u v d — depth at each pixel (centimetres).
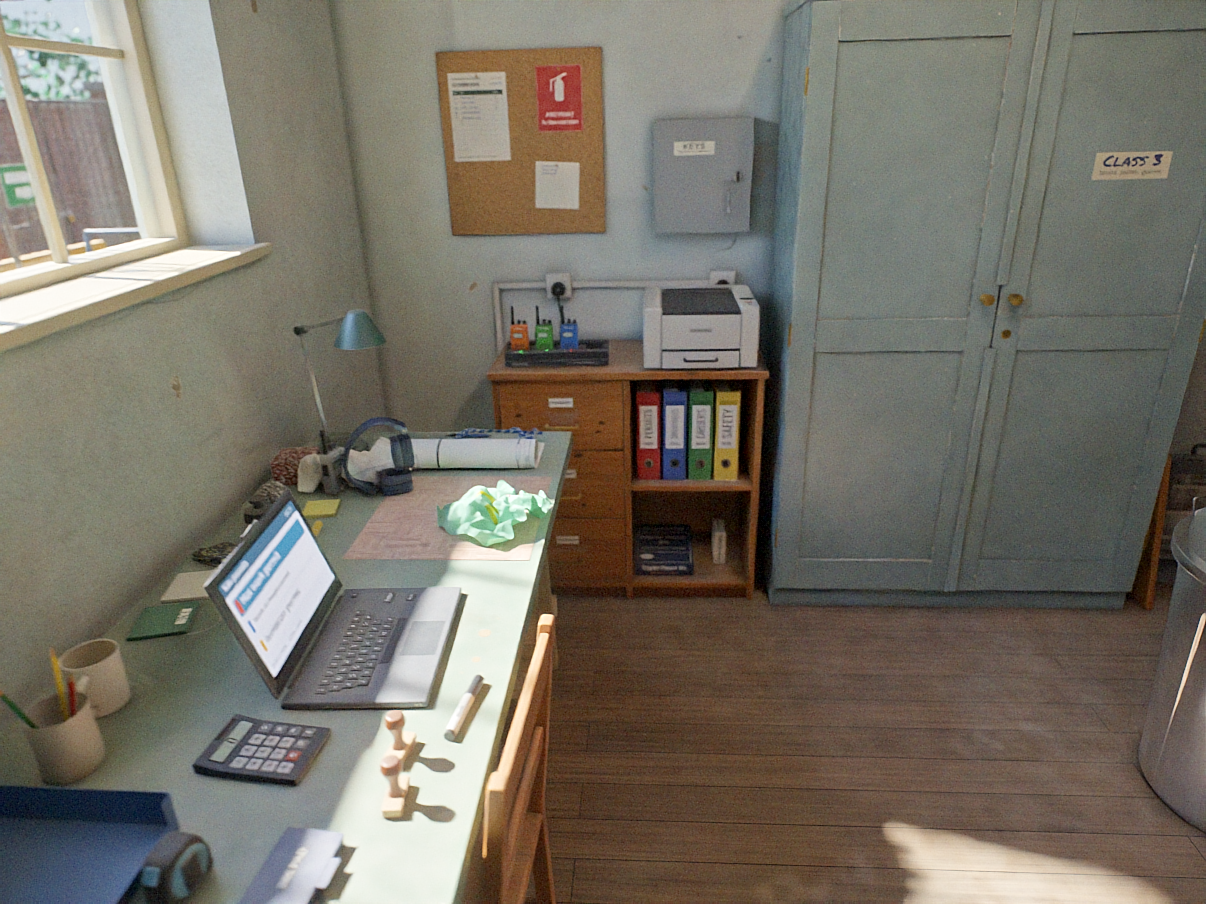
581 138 265.3
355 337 196.5
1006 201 223.1
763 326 288.0
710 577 286.3
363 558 167.1
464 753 114.9
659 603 284.2
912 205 225.7
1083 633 261.7
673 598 286.9
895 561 269.1
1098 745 215.8
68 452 140.9
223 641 141.6
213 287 187.5
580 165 268.6
